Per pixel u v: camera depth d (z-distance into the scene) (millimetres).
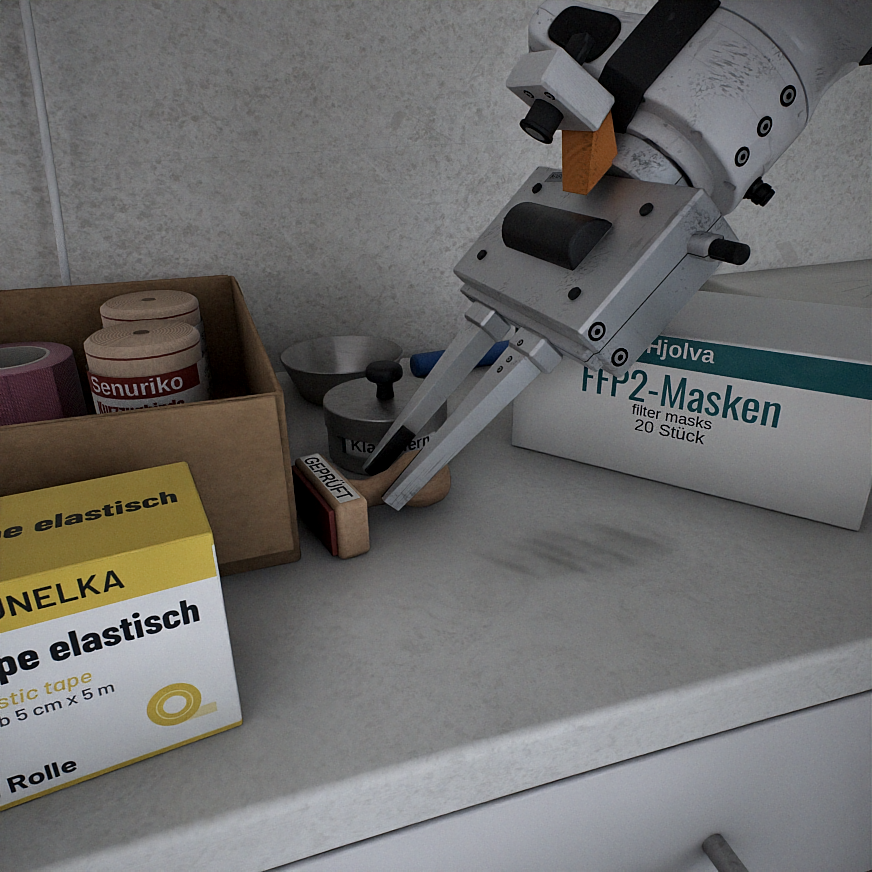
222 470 298
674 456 390
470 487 398
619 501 383
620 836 284
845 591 311
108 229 526
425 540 350
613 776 268
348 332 613
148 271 545
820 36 304
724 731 282
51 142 495
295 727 246
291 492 319
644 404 388
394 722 247
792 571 324
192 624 223
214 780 227
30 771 218
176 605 218
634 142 330
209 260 555
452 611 301
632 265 293
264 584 319
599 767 267
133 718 227
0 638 199
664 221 294
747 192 340
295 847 227
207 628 226
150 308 434
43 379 429
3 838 212
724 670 268
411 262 606
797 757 301
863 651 282
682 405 377
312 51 522
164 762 234
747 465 370
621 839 285
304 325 599
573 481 403
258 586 318
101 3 474
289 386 548
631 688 260
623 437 402
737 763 290
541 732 244
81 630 208
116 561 205
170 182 526
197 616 223
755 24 307
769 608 301
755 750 290
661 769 275
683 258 298
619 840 285
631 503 380
